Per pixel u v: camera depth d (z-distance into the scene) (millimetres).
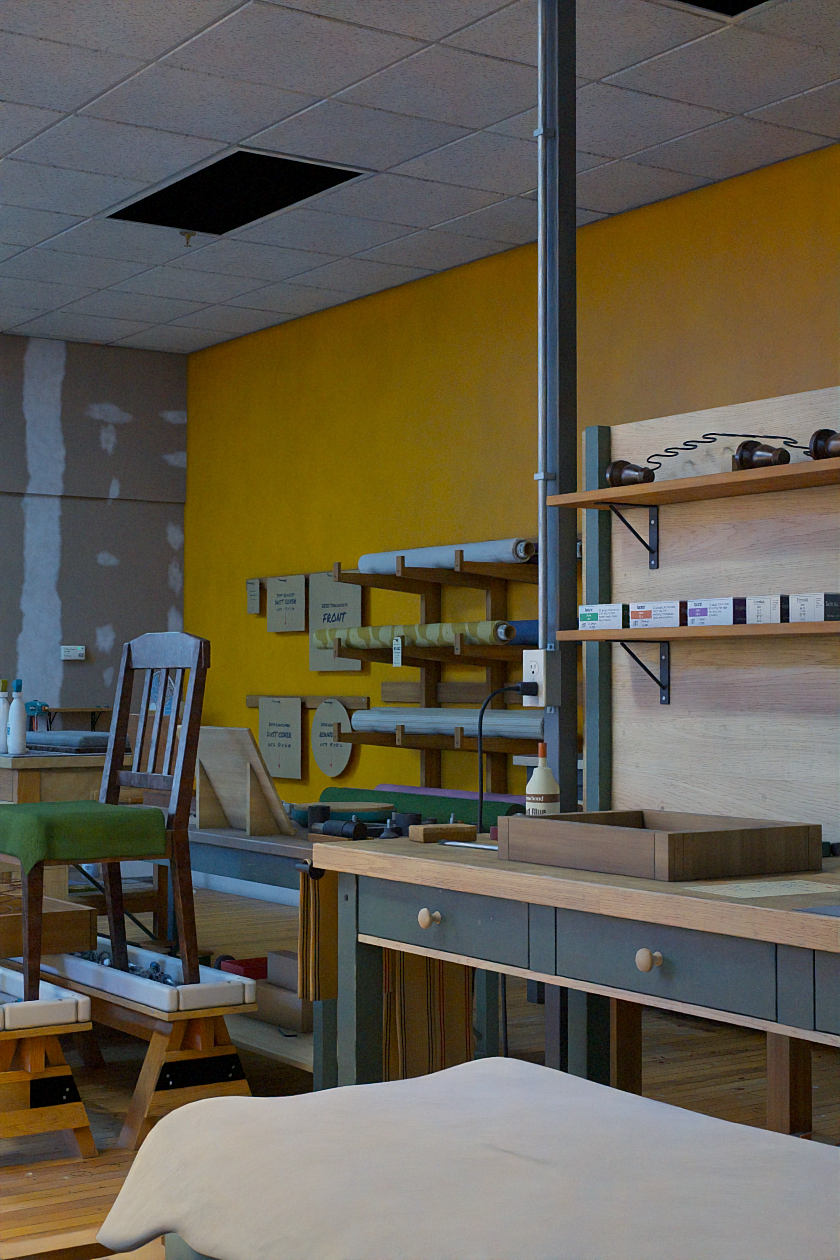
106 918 8834
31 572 9911
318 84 5726
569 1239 1295
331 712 8965
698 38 5333
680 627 3202
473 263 8133
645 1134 1595
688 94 5822
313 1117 1665
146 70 5596
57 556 9998
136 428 10251
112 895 4877
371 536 8788
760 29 5264
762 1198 1410
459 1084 1790
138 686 10250
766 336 6619
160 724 4743
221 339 9997
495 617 7842
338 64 5540
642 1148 1554
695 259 6937
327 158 6537
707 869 2724
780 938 2354
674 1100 5000
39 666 9923
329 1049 4660
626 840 2759
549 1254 1260
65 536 10027
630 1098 1758
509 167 6652
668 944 2581
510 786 7838
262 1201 1456
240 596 9862
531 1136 1600
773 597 3060
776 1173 1477
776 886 2617
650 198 7080
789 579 3221
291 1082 5222
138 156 6513
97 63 5534
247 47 5391
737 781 3319
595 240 7432
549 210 3723
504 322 7934
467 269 8170
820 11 5100
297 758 9228
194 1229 1491
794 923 2335
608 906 2638
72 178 6798
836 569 3130
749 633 3061
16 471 9846
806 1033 2363
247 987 4557
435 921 3046
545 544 3681
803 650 3190
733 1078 5278
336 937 3417
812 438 2968
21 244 7826
